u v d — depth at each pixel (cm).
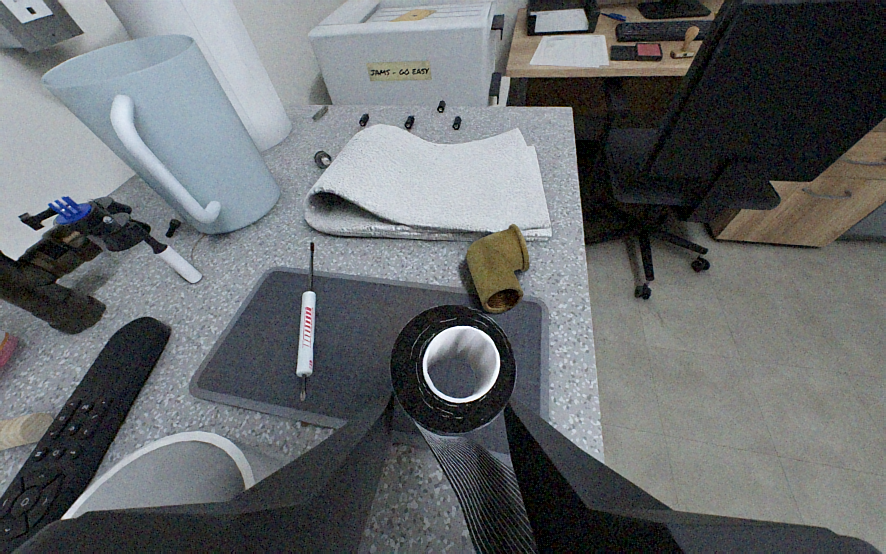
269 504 5.7
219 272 32.1
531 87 152.8
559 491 7.1
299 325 26.8
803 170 79.3
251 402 23.1
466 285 28.5
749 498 86.8
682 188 99.1
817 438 93.9
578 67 97.8
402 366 10.0
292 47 73.8
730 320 118.9
